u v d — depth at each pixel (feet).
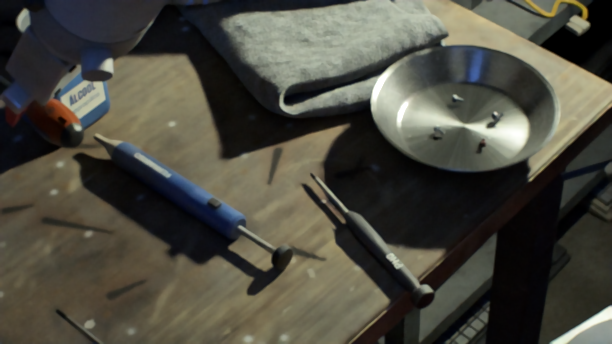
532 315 3.831
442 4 3.503
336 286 2.797
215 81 3.305
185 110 3.229
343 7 3.360
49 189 3.046
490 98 3.149
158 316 2.754
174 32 3.459
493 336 3.947
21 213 2.991
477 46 3.188
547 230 3.570
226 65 3.349
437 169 3.044
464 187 2.997
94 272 2.851
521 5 5.144
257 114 3.207
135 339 2.711
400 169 3.048
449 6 3.496
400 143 3.011
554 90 3.058
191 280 2.825
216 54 3.384
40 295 2.807
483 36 3.397
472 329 6.077
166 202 3.000
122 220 2.963
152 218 2.964
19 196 3.032
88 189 3.041
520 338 3.855
